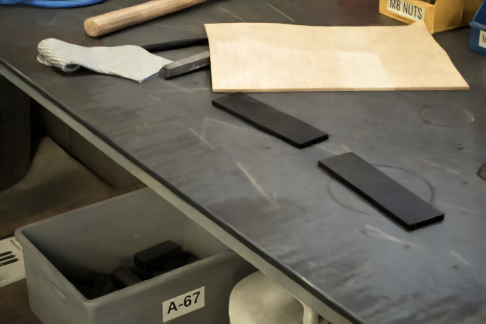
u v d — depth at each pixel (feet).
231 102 3.499
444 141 3.286
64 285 5.474
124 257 6.576
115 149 3.243
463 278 2.548
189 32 4.209
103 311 5.423
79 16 4.390
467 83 3.751
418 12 4.280
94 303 5.322
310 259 2.626
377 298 2.465
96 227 6.338
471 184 3.015
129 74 3.730
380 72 3.791
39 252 5.767
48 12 4.440
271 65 3.798
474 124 3.413
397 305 2.438
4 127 8.690
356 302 2.449
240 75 3.712
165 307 5.701
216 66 3.753
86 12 4.441
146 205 6.522
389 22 4.375
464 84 3.701
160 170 3.070
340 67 3.825
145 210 6.533
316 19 4.390
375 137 3.305
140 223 6.549
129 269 6.462
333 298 2.464
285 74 3.746
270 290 5.052
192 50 4.014
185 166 3.096
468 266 2.600
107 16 4.137
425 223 2.781
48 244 6.157
